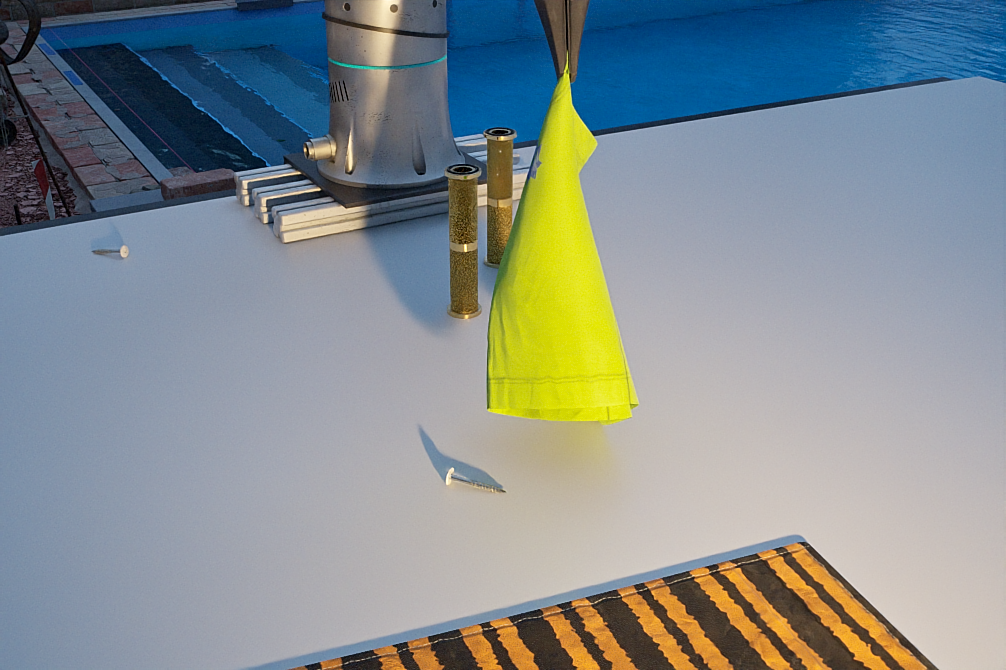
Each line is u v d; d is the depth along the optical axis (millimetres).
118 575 638
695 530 682
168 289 999
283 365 870
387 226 1142
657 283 1017
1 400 817
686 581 635
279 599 621
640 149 1388
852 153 1384
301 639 592
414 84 1115
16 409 806
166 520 687
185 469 738
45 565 645
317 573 642
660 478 733
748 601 620
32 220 3438
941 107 1593
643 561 655
